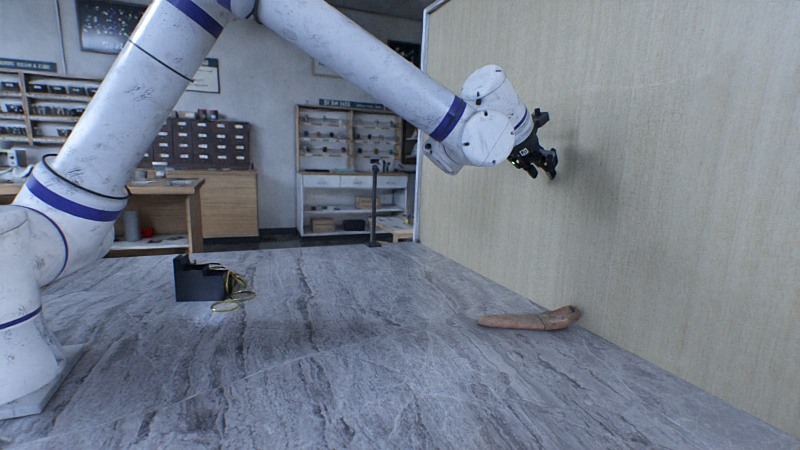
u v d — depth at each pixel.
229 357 0.779
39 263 0.659
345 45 0.639
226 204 4.715
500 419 0.625
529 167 1.030
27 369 0.622
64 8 4.204
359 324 0.948
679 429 0.617
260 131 5.138
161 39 0.705
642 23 0.806
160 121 0.775
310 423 0.600
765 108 0.626
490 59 1.280
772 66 0.616
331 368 0.753
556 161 0.961
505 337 0.909
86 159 0.726
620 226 0.871
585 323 0.971
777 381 0.626
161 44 0.707
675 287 0.767
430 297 1.144
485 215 1.342
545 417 0.634
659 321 0.799
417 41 5.645
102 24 4.332
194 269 1.088
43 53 4.216
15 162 4.023
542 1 1.059
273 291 1.145
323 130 5.407
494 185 1.288
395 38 5.524
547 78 1.054
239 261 1.432
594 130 0.924
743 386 0.669
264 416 0.612
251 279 1.242
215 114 4.783
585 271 0.964
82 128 0.721
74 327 0.880
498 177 1.267
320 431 0.584
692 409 0.668
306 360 0.778
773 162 0.620
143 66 0.709
